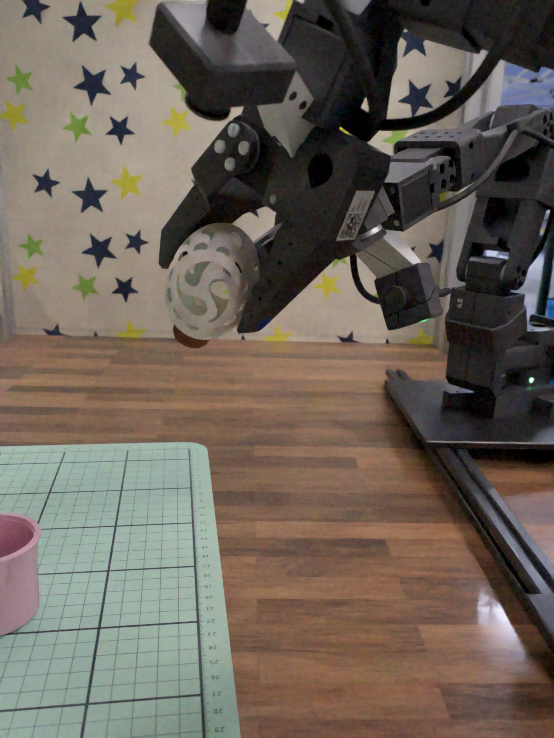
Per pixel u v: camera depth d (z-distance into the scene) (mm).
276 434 594
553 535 444
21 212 853
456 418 575
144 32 797
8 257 863
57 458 525
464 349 560
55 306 890
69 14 788
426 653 331
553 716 295
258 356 836
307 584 382
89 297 888
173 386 712
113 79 811
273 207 279
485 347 542
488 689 309
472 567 404
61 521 434
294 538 429
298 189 270
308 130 262
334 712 293
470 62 793
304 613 357
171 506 458
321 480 510
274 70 215
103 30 795
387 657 327
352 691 305
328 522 450
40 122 822
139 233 866
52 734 273
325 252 285
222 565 397
